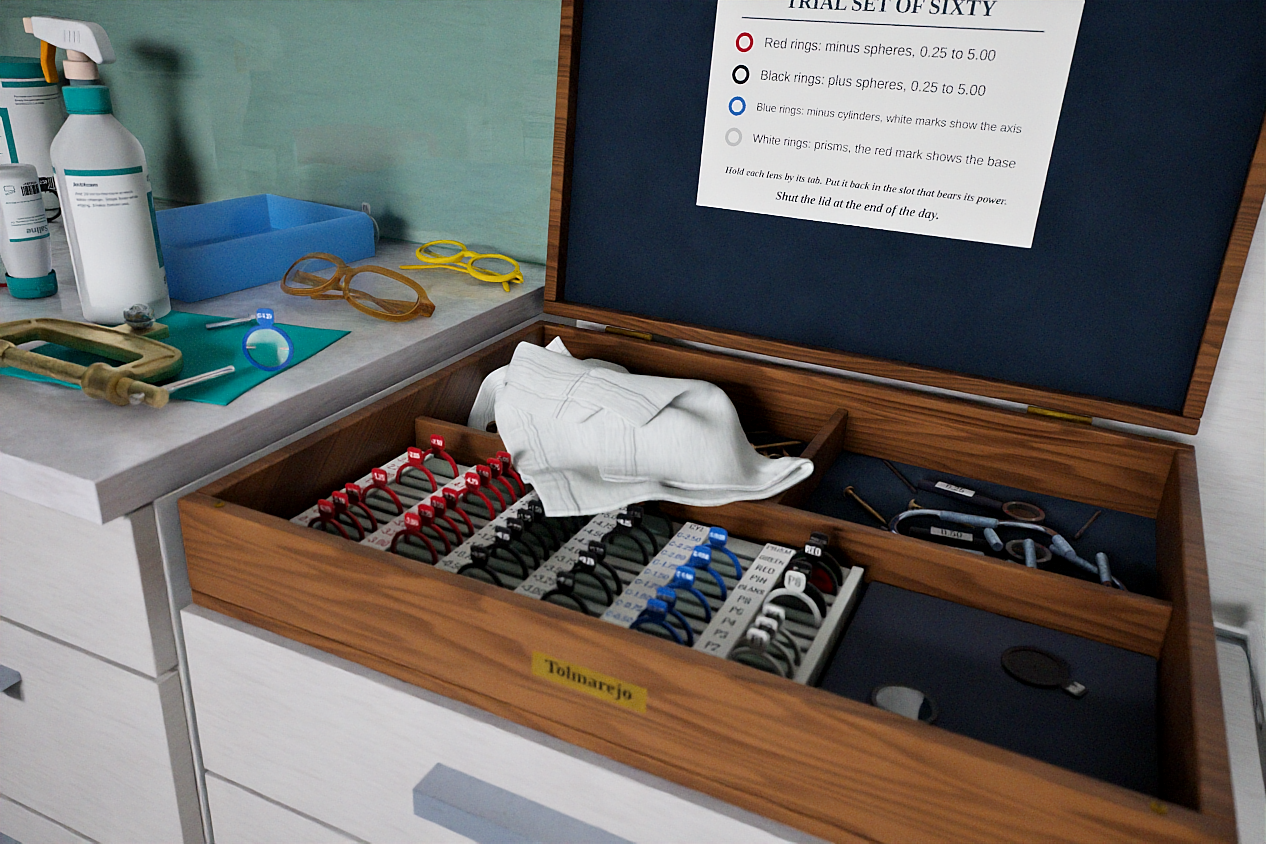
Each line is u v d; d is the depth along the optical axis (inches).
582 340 38.99
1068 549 27.98
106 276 32.88
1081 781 17.34
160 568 25.90
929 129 33.09
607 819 22.11
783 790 19.87
